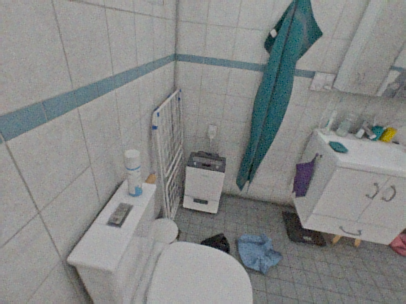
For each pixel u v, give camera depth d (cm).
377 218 128.5
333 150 122.0
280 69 124.9
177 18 129.7
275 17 120.9
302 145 159.8
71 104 51.9
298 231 166.4
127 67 77.6
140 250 81.8
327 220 136.3
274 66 123.5
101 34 59.1
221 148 173.7
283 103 131.8
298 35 115.0
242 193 195.3
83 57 53.4
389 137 137.1
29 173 43.2
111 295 67.1
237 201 192.9
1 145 36.8
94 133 63.7
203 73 144.6
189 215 173.1
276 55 121.1
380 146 137.4
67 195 56.0
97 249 61.4
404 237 171.7
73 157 55.9
